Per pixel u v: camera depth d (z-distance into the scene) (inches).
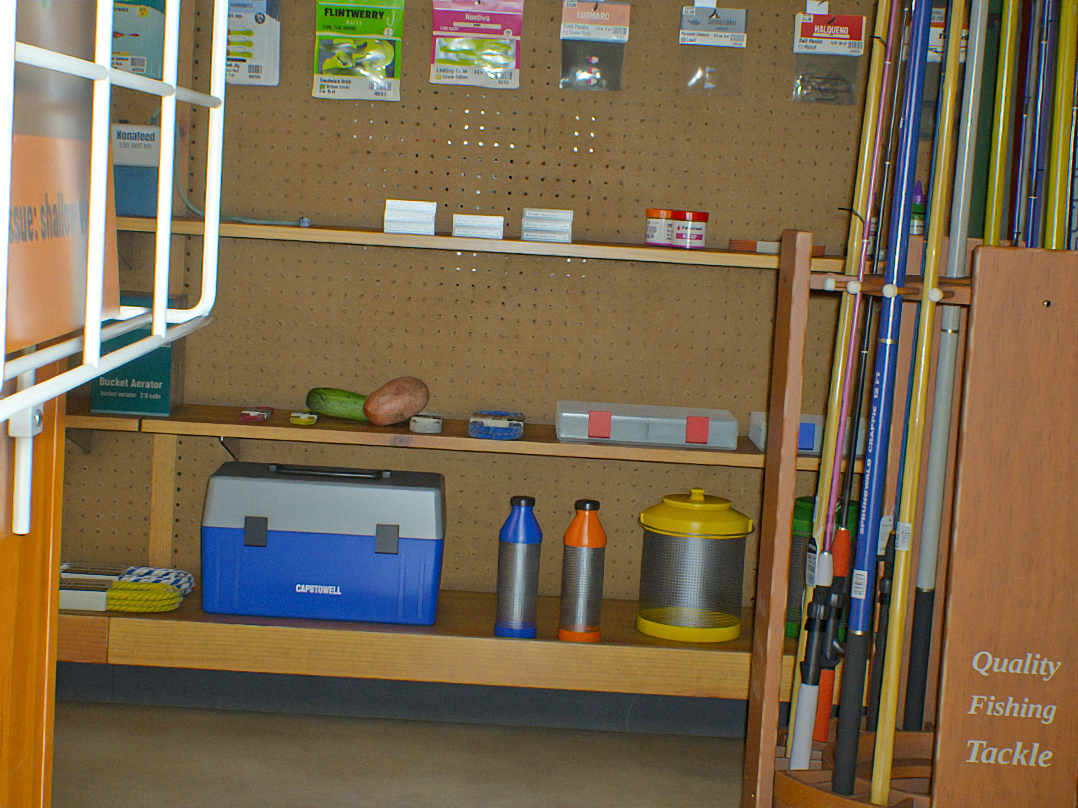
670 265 138.85
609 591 141.01
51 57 18.36
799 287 94.94
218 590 128.51
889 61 96.02
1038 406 88.80
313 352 139.26
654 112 137.84
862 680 94.86
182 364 136.04
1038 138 102.52
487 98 137.67
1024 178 130.64
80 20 25.38
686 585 141.01
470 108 137.73
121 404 131.81
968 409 88.84
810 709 98.46
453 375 139.48
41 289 22.89
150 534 140.36
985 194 124.58
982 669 89.94
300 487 128.16
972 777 90.42
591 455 130.20
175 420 130.14
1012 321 88.46
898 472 105.05
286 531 128.20
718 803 112.47
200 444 139.82
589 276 138.89
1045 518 89.27
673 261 129.00
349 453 139.95
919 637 106.42
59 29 24.19
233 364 139.30
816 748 103.49
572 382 139.58
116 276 27.18
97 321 21.19
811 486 140.40
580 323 145.57
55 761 112.96
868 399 139.84
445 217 138.43
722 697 123.78
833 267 129.10
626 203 138.42
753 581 141.02
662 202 138.43
